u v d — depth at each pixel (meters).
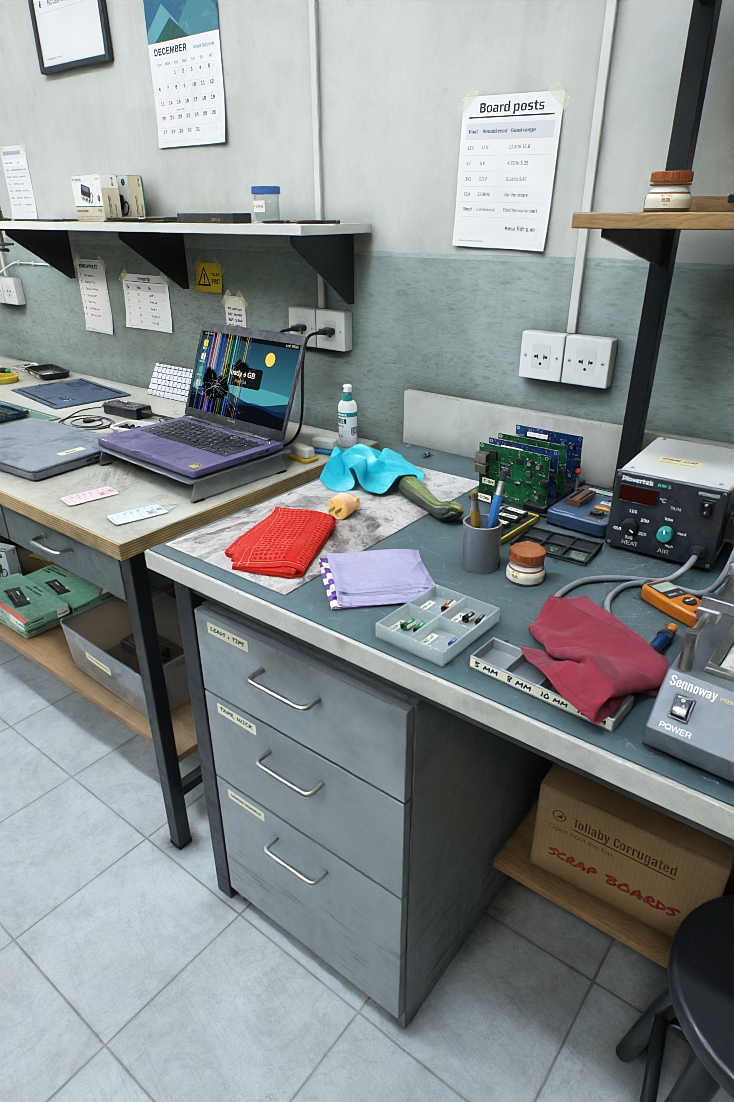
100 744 1.789
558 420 1.290
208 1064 1.117
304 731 1.001
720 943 0.809
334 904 1.125
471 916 1.291
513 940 1.305
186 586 1.068
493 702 0.724
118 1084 1.092
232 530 1.108
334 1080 1.096
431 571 0.983
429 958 1.163
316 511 1.112
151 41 1.612
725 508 0.926
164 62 1.611
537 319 1.279
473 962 1.267
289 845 1.149
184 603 1.090
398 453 1.462
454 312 1.379
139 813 1.583
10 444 1.508
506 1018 1.179
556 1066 1.113
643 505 0.988
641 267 1.140
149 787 1.655
